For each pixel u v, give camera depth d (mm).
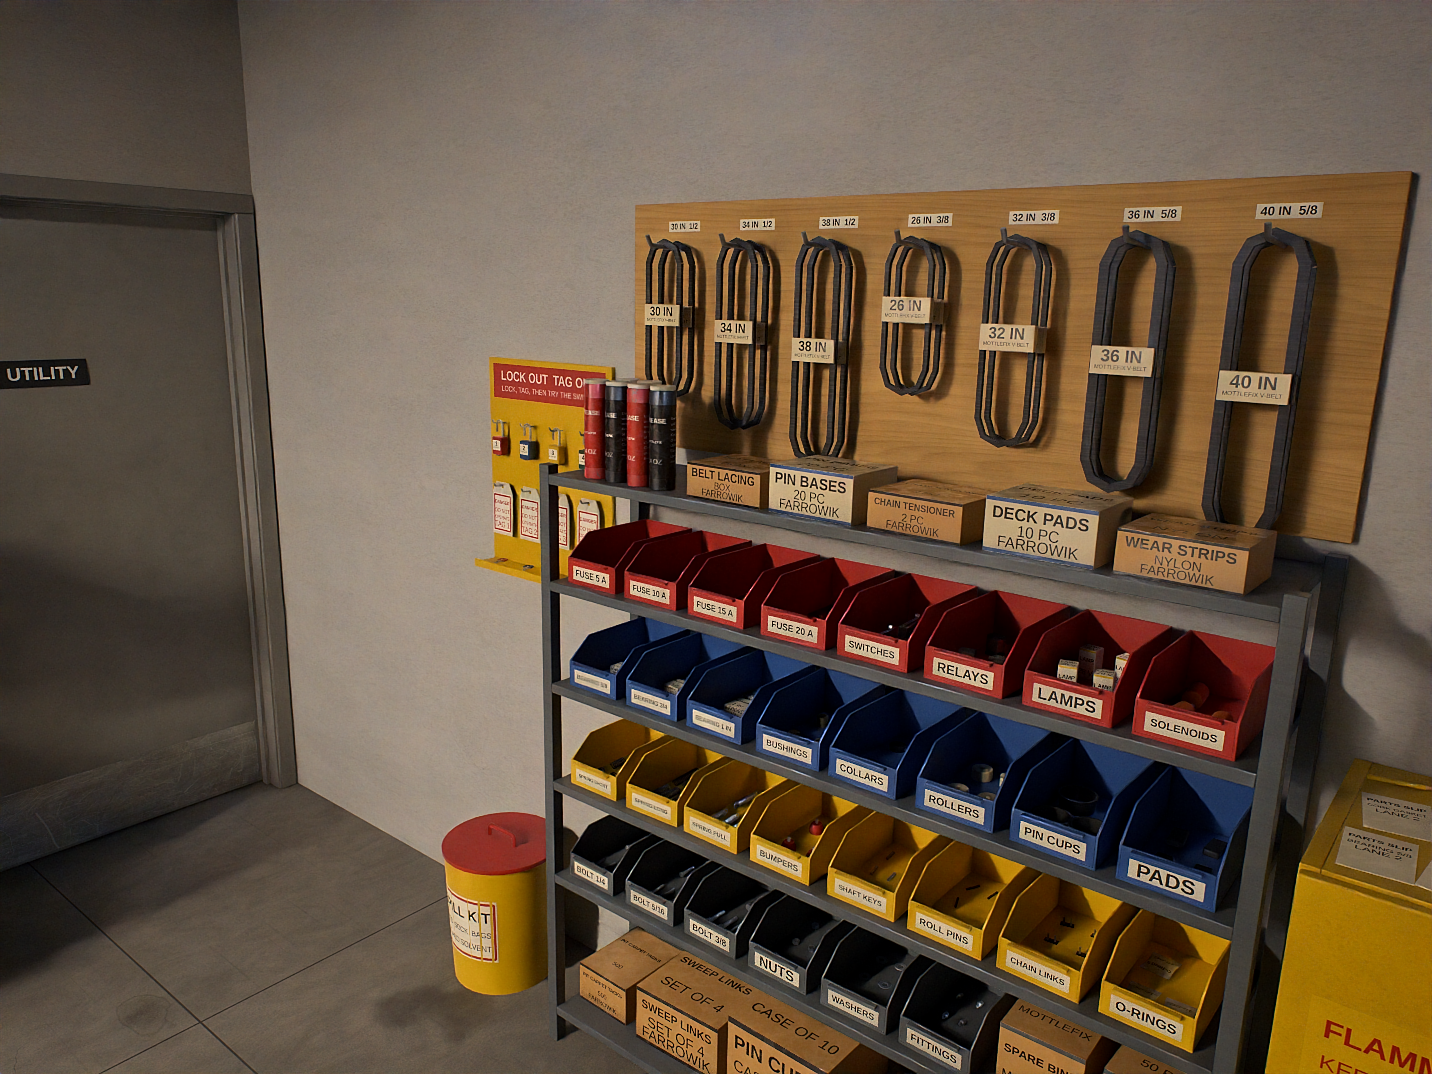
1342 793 1537
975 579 2030
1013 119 1838
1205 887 1549
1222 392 1611
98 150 3075
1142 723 1569
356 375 3236
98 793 3458
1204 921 1535
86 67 3018
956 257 1925
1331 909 1309
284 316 3440
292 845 3477
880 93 1988
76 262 3161
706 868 2359
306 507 3551
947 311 1953
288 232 3343
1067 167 1794
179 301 3409
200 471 3550
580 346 2603
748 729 2092
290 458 3564
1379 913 1275
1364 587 1617
